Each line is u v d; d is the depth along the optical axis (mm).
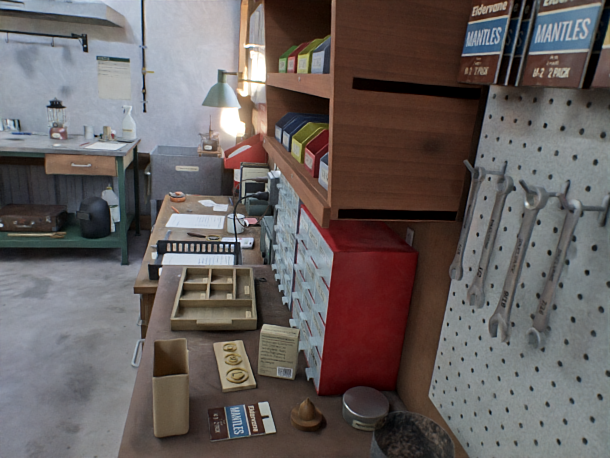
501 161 550
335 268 781
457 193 652
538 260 486
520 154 517
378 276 804
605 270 404
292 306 1127
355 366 857
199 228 2226
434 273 752
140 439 725
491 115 576
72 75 3646
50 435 1856
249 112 3998
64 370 2252
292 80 857
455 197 654
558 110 461
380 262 795
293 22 1205
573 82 380
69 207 4110
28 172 3963
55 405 2019
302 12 1201
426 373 773
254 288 1275
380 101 586
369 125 593
